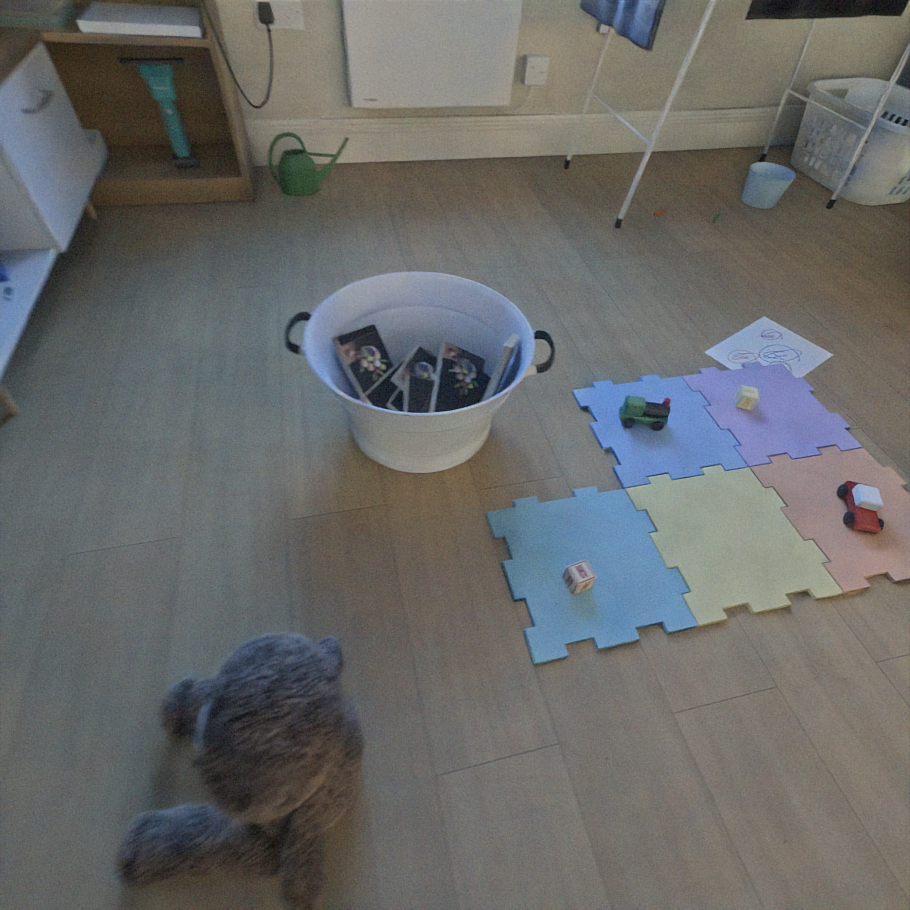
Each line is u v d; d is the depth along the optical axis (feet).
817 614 3.076
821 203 6.758
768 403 4.196
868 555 3.321
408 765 2.463
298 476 3.515
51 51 5.397
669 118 7.332
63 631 2.775
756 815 2.417
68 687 2.603
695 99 7.284
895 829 2.421
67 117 4.808
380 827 2.305
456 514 3.390
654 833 2.348
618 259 5.592
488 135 6.942
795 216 6.484
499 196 6.408
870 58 7.465
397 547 3.211
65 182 4.557
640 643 2.904
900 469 3.855
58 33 4.632
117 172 5.646
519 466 3.677
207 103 5.968
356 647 2.805
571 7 6.176
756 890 2.247
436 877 2.207
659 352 4.597
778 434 3.976
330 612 2.922
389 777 2.427
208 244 5.329
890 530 3.456
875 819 2.440
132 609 2.869
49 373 4.008
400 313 3.898
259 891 2.151
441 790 2.406
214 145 6.255
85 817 2.280
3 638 2.739
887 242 6.146
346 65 6.081
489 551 3.228
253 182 6.177
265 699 1.629
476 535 3.297
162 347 4.276
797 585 3.155
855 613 3.094
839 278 5.576
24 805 2.299
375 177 6.559
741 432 3.969
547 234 5.858
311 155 5.976
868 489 3.449
